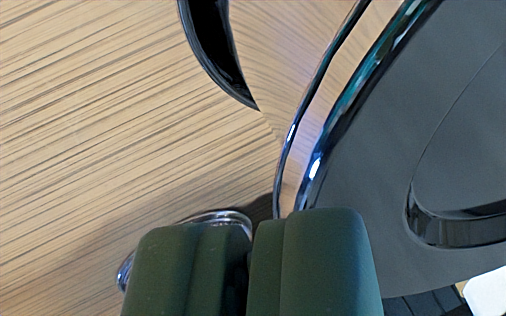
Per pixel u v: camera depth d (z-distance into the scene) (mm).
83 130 268
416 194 163
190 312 76
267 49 141
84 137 271
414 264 183
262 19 139
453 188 170
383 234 155
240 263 86
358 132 114
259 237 82
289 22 131
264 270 78
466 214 190
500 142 160
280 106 146
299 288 74
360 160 122
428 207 173
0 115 243
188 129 296
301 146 120
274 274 77
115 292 383
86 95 253
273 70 142
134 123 278
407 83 108
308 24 126
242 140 321
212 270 80
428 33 100
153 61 255
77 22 226
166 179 318
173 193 330
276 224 84
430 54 105
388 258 170
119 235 338
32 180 277
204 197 346
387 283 185
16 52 224
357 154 120
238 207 369
